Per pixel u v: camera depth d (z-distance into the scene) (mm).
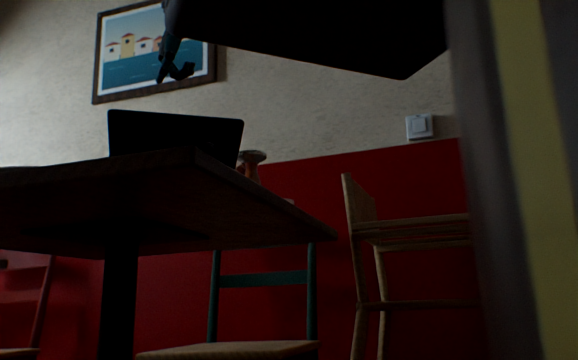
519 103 170
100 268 2036
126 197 735
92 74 2304
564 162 153
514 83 172
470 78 193
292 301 1733
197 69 2079
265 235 1148
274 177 1871
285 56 525
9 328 2114
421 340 1565
